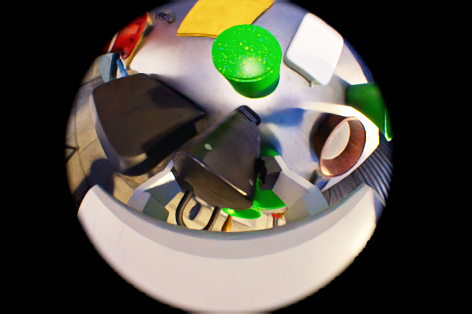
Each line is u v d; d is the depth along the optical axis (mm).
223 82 137
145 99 100
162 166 107
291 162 186
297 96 113
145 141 77
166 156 102
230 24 58
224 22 56
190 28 65
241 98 147
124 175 59
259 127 168
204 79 140
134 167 64
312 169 176
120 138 58
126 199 175
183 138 125
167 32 67
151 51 100
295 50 54
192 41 91
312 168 175
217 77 134
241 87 74
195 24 59
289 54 62
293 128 146
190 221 273
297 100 117
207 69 127
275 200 135
